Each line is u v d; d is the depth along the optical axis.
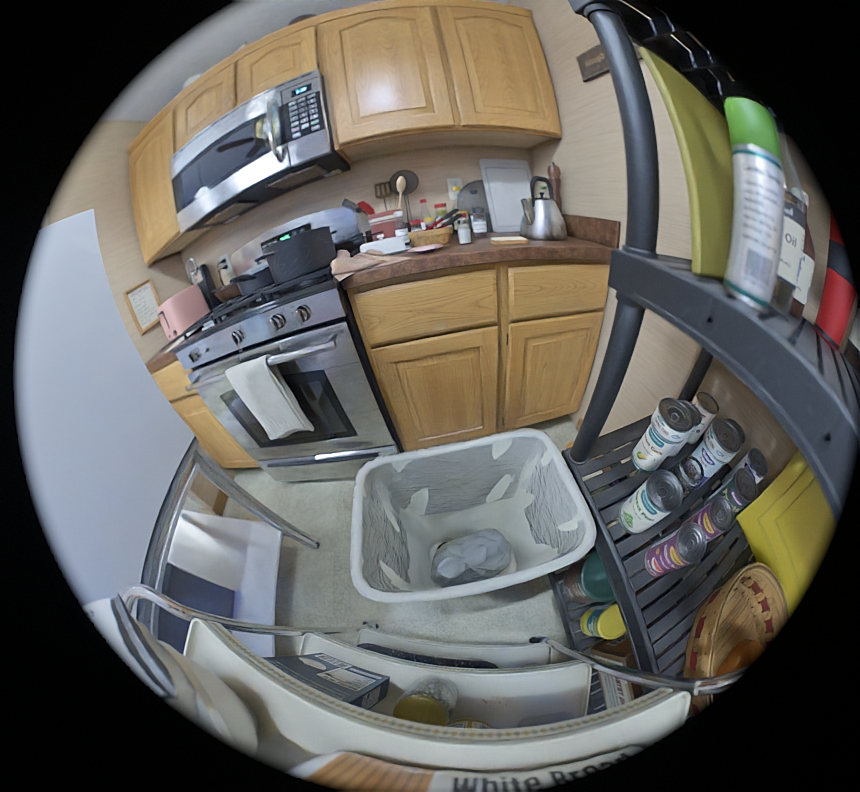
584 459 0.416
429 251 0.642
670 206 0.333
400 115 0.508
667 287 0.156
